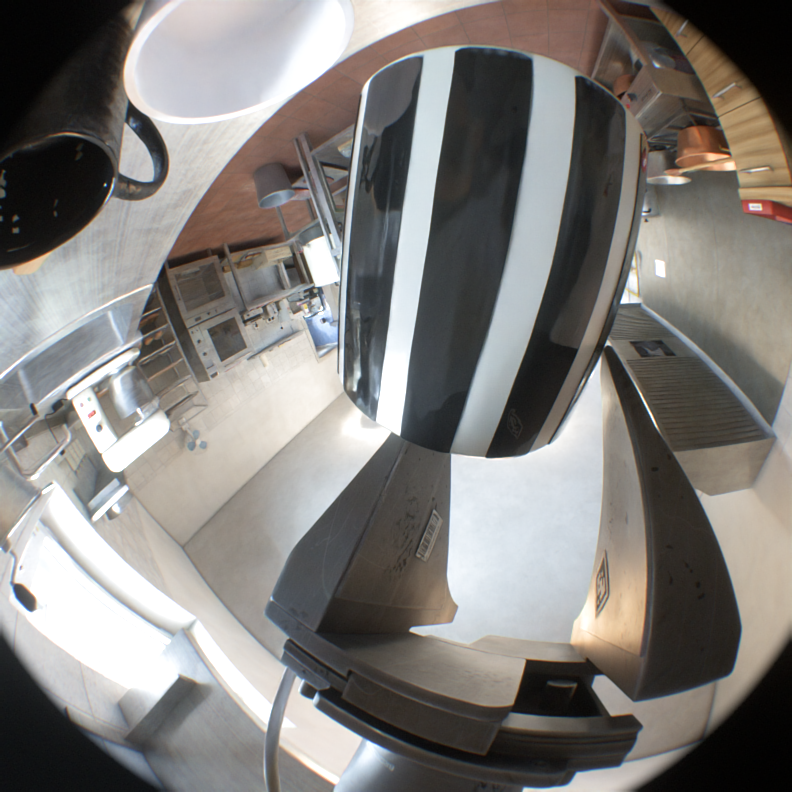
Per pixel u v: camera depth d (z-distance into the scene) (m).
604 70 0.352
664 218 1.159
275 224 2.660
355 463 2.981
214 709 0.108
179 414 2.467
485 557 1.546
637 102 0.303
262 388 3.546
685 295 1.201
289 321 3.994
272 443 3.634
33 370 0.294
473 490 2.135
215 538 2.294
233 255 2.552
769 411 0.381
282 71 0.056
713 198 0.484
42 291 0.098
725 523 0.606
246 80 0.055
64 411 0.766
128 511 1.221
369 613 0.052
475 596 1.311
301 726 0.368
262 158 1.178
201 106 0.050
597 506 1.505
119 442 0.722
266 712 0.389
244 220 2.088
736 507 0.542
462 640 1.066
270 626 1.329
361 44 0.076
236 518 2.558
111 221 0.127
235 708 0.120
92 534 0.486
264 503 2.714
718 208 0.482
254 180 1.420
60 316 0.170
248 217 2.065
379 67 0.641
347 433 3.639
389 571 0.058
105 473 0.955
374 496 0.059
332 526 0.057
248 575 1.804
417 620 0.071
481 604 1.247
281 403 3.828
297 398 4.102
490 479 2.177
